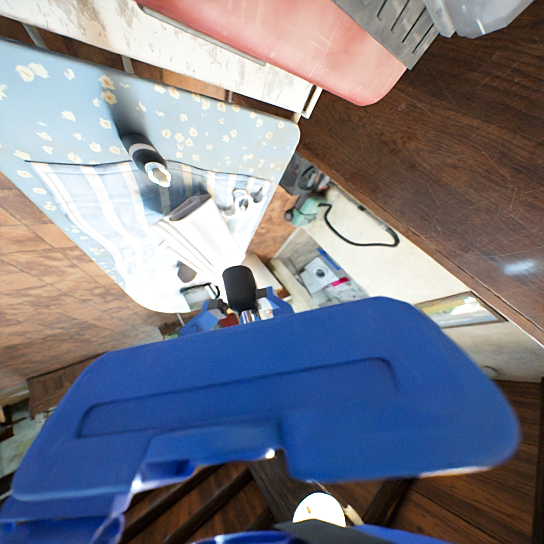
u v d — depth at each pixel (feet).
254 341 0.312
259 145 0.939
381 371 0.228
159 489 5.866
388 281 5.429
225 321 16.567
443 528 2.422
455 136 1.075
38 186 0.713
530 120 0.880
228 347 0.317
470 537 2.254
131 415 0.271
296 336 0.297
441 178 1.187
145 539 4.265
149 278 1.731
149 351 0.364
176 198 1.026
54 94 0.527
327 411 0.201
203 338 0.352
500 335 3.982
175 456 0.177
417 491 2.926
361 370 0.235
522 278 1.090
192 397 0.268
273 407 0.228
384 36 0.442
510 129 0.930
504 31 0.844
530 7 0.782
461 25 0.423
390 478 3.088
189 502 4.774
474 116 0.998
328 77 0.488
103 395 0.307
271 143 0.957
